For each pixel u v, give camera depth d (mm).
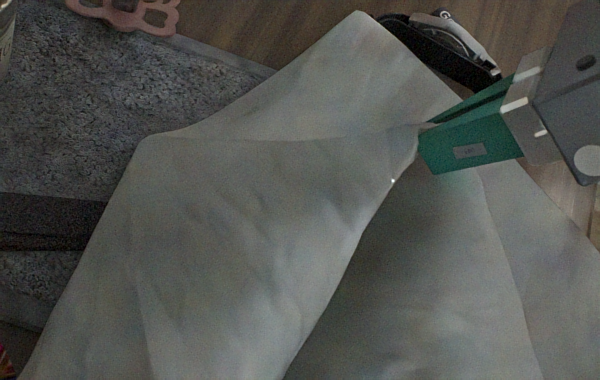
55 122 431
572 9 337
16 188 402
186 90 469
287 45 520
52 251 388
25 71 445
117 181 421
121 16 473
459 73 522
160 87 465
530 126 313
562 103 287
